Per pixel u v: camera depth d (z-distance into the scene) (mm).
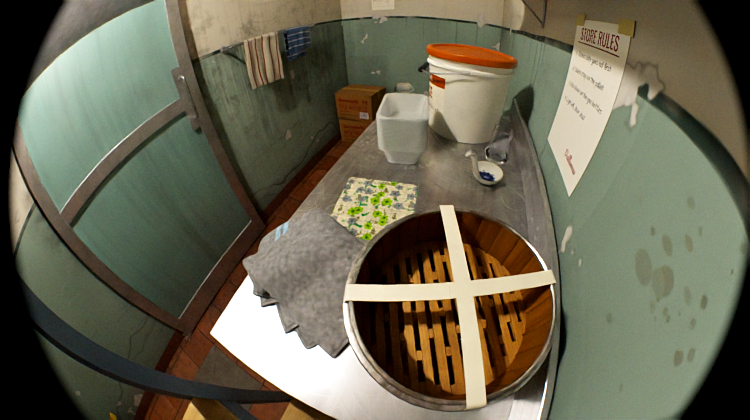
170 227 823
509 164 567
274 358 260
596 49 201
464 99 548
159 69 565
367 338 164
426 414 203
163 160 733
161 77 592
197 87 793
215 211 1108
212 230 1103
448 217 189
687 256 51
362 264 166
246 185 1347
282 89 1419
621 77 153
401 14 1565
